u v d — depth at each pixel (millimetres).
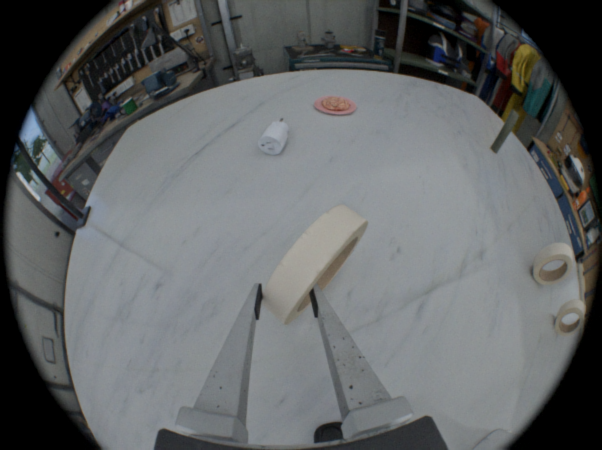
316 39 1014
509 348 138
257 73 904
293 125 355
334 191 276
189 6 477
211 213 272
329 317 107
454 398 131
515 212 242
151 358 176
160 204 290
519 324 150
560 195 412
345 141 325
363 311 202
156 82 549
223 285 224
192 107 458
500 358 137
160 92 601
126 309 207
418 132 340
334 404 155
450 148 320
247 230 256
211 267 235
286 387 168
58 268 932
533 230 219
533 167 315
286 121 363
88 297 211
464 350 161
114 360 164
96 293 216
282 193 279
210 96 479
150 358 176
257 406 157
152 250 250
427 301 199
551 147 490
